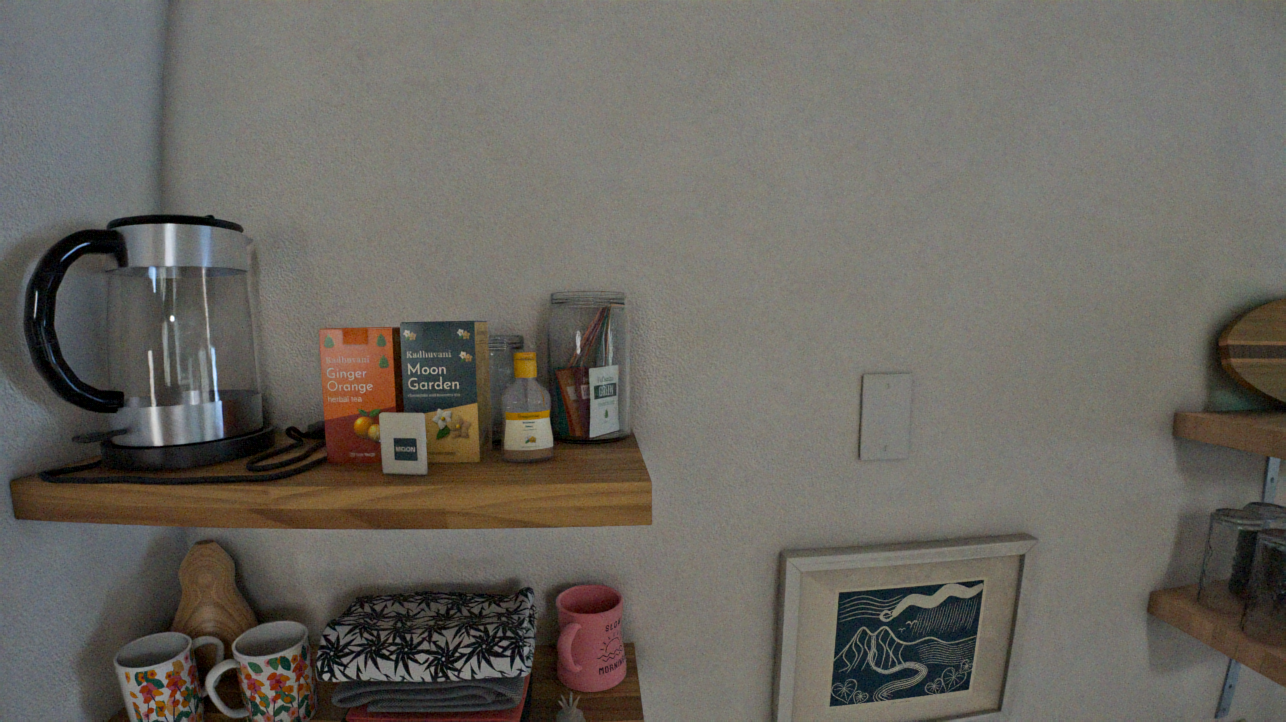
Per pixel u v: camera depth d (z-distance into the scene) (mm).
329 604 727
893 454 738
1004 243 721
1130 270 735
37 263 440
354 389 532
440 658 523
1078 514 770
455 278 691
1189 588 786
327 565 721
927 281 721
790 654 738
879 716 767
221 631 617
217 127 654
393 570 726
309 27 647
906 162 703
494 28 661
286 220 672
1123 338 745
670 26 671
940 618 753
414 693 535
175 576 679
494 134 675
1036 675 797
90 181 540
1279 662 571
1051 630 789
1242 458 781
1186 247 737
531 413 536
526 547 732
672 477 731
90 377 552
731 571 749
